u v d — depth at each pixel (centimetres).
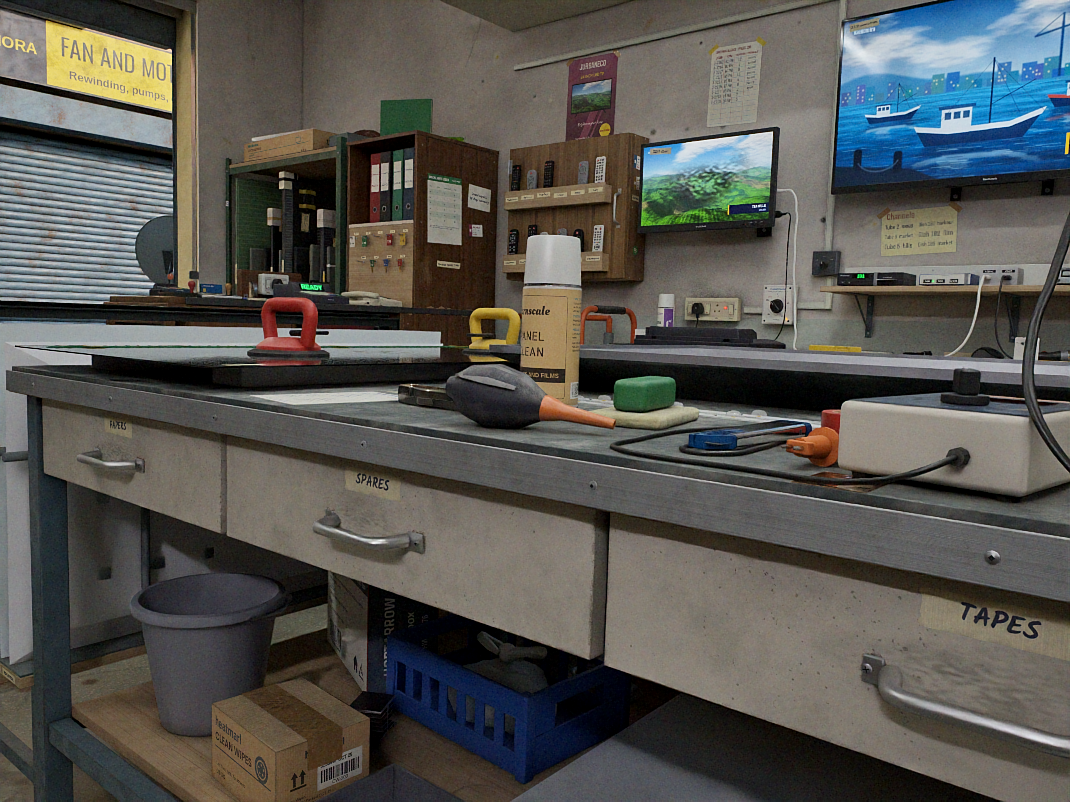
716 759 112.9
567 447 59.2
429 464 66.7
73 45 812.7
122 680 199.7
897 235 289.0
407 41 439.5
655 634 57.3
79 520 138.2
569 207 358.9
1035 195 262.4
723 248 331.0
